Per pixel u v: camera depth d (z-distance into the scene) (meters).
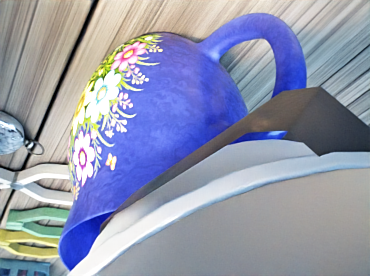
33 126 0.274
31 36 0.209
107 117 0.153
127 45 0.188
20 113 0.262
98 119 0.155
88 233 0.181
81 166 0.156
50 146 0.296
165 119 0.146
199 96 0.156
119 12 0.200
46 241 0.425
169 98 0.151
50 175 0.307
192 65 0.169
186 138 0.145
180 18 0.205
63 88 0.245
